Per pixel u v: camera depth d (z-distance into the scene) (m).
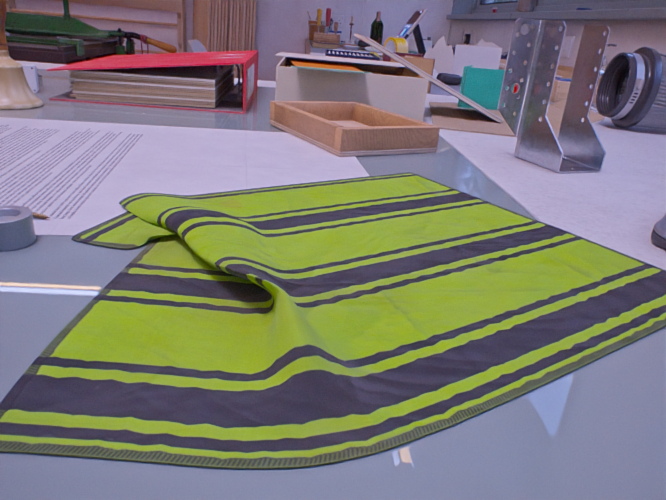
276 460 0.184
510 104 0.660
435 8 4.219
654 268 0.374
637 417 0.224
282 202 0.440
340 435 0.197
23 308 0.262
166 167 0.512
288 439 0.193
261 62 4.297
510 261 0.366
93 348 0.235
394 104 0.847
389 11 4.208
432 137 0.667
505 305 0.305
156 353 0.235
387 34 4.272
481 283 0.330
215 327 0.259
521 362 0.253
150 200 0.393
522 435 0.208
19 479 0.170
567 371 0.249
